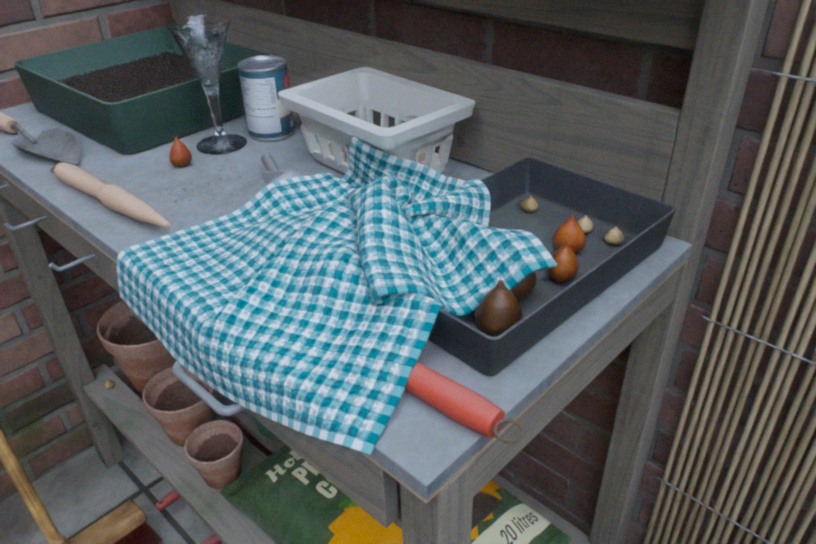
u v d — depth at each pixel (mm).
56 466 1595
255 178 916
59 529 1454
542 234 766
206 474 1181
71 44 1268
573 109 781
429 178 828
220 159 972
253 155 981
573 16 753
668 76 740
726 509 919
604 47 779
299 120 1091
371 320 596
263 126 1007
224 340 627
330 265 633
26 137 1035
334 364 577
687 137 699
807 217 682
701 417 886
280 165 949
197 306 667
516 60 870
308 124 910
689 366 884
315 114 855
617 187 757
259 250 719
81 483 1555
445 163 901
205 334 636
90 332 1527
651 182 750
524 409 566
